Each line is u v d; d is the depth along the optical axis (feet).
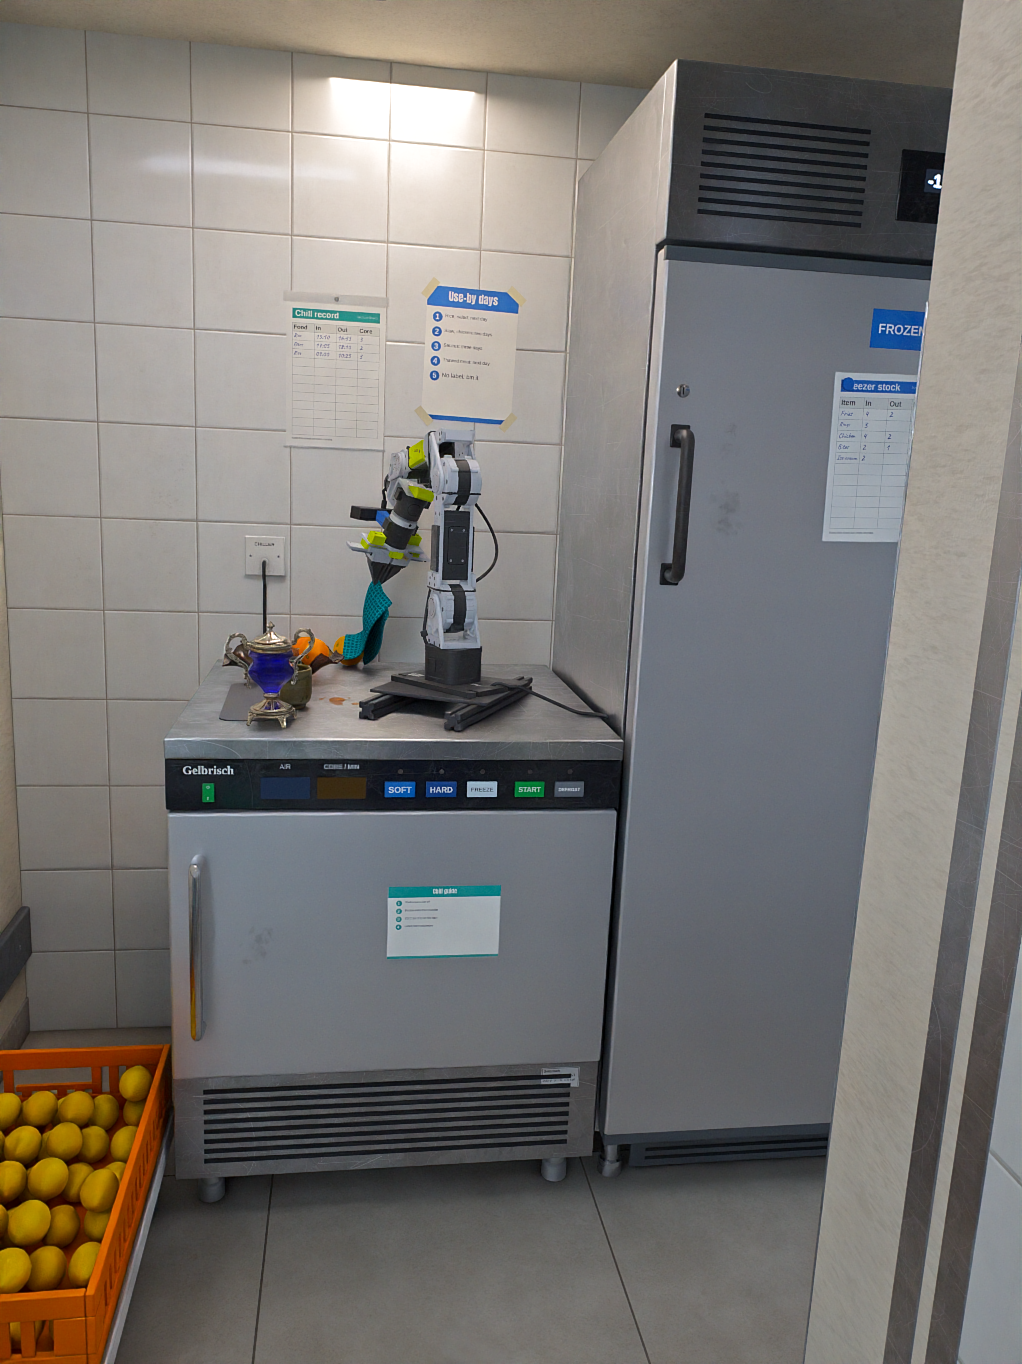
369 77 7.012
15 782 7.602
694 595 5.616
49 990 7.952
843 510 5.640
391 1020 5.854
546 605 7.922
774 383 5.448
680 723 5.752
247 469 7.402
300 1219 6.124
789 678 5.794
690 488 5.318
